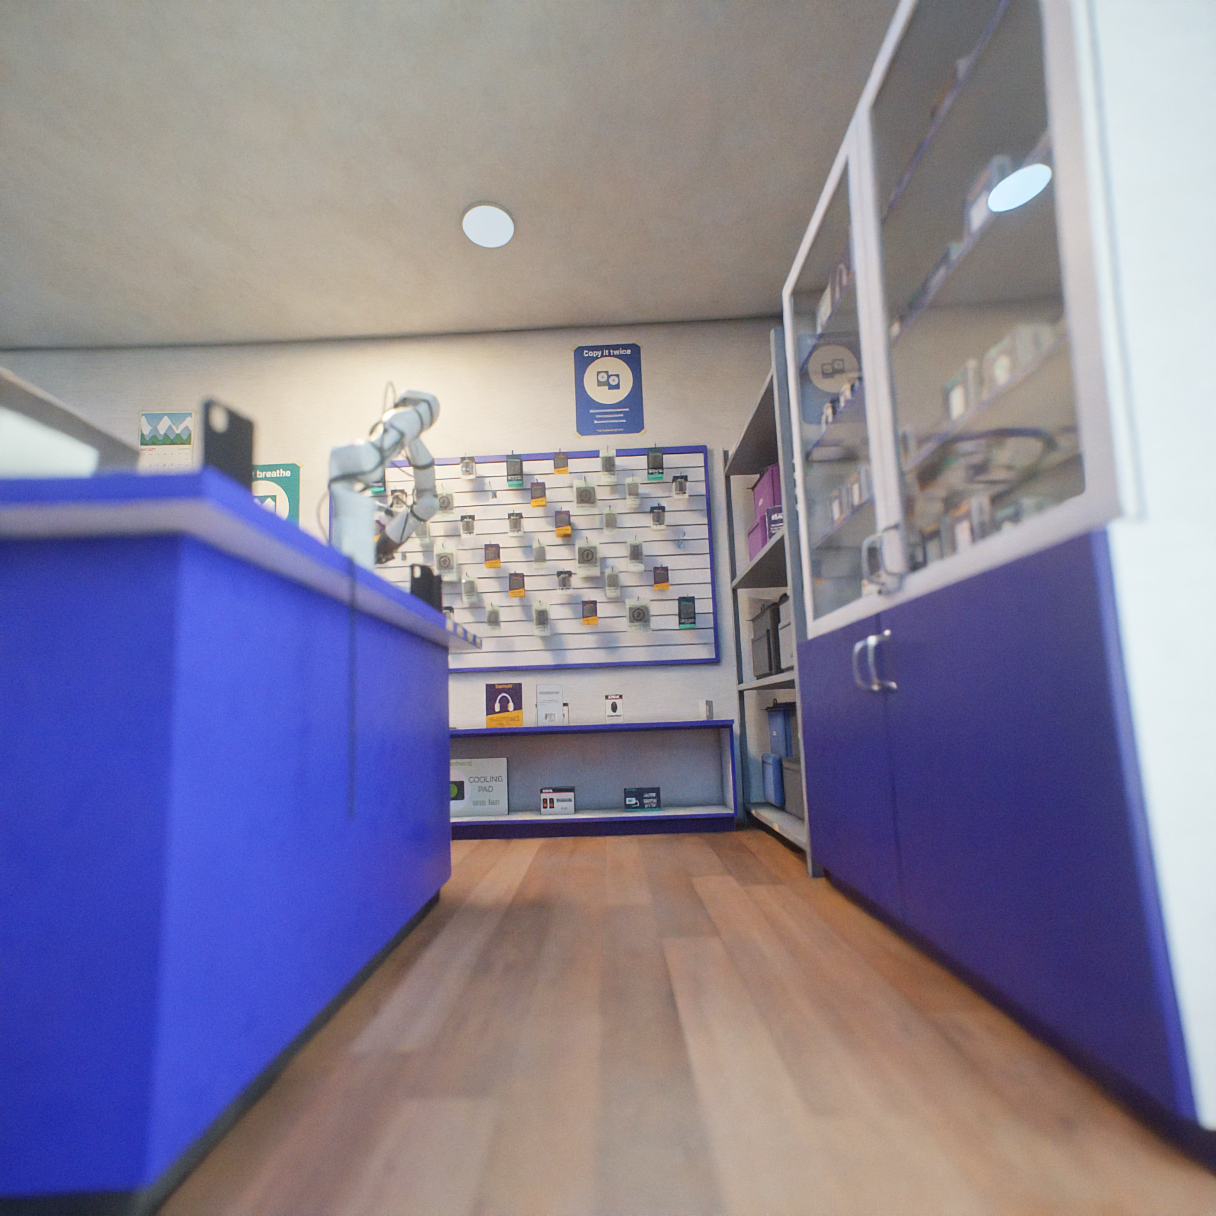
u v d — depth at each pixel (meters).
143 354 3.322
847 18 1.898
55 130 2.172
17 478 0.645
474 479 3.111
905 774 1.250
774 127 2.212
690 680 3.041
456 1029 1.055
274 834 0.899
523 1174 0.718
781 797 2.596
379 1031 1.059
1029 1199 0.671
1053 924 0.851
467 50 1.933
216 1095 0.759
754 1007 1.095
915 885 1.227
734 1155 0.736
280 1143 0.792
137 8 1.824
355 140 2.204
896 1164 0.718
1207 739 0.724
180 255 2.706
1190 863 0.710
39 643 0.718
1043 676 0.847
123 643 0.715
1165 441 0.763
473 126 2.163
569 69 1.994
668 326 3.247
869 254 1.420
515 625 3.077
